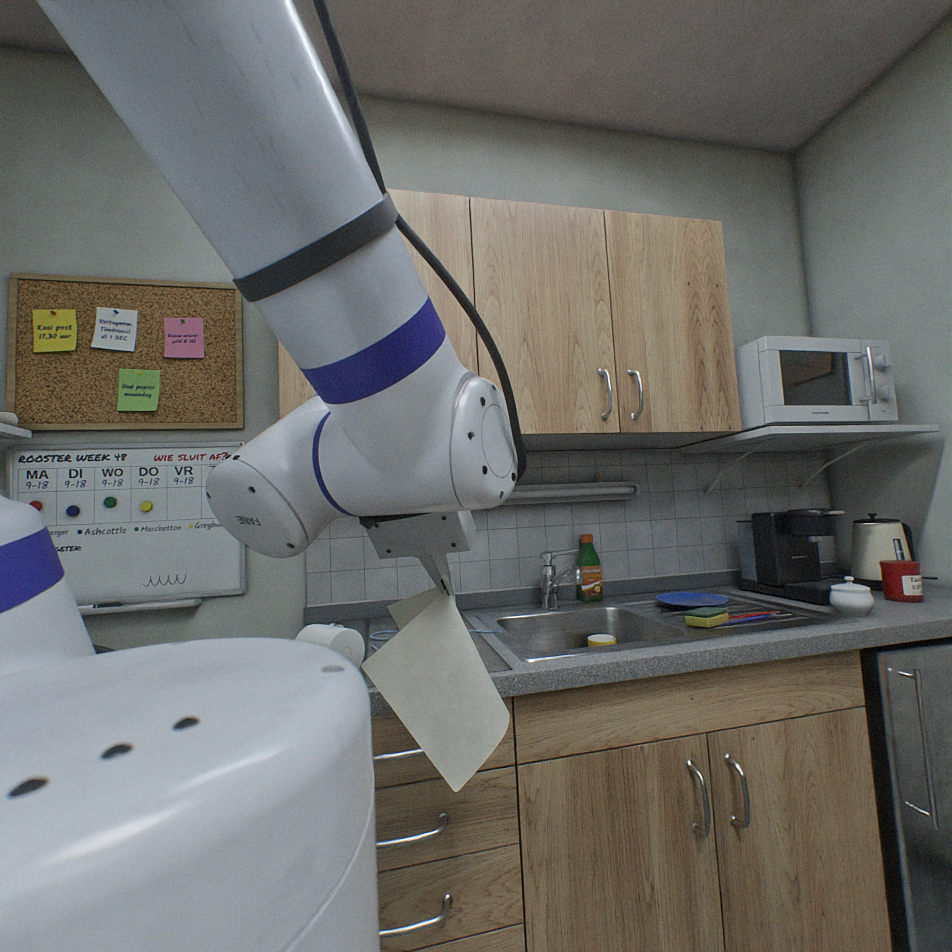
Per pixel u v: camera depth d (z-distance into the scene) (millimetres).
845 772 1024
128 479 1288
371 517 407
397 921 810
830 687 1034
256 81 192
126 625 1266
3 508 212
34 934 71
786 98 1626
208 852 87
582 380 1256
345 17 1293
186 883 84
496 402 337
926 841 1029
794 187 1878
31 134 1316
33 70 1331
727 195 1805
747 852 959
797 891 976
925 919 1012
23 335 1263
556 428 1229
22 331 1263
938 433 1436
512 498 1443
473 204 1232
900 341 1530
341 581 1381
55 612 221
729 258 1783
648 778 928
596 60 1453
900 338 1529
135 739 109
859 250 1647
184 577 1297
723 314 1369
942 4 1338
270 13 191
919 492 1491
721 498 1676
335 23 1307
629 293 1309
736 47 1434
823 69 1522
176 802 88
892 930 1044
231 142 198
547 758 889
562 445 1453
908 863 1015
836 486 1758
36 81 1330
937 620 1062
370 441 303
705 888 933
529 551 1510
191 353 1343
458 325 1196
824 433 1321
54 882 74
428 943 817
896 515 1559
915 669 1015
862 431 1340
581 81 1522
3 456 1239
